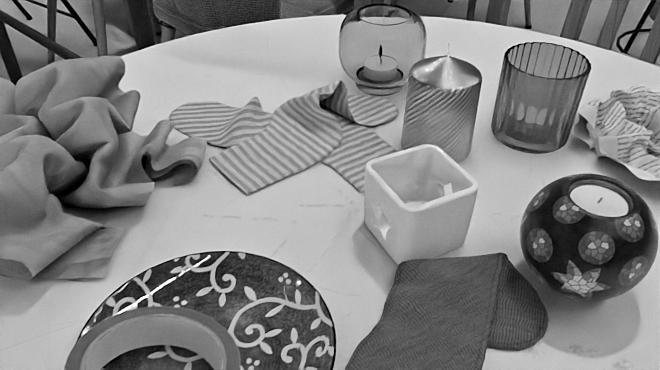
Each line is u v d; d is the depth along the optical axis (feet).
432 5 9.400
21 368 1.323
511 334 1.382
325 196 1.793
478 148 1.995
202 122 2.088
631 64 2.472
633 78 2.379
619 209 1.367
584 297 1.390
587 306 1.472
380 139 2.012
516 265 1.578
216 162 1.902
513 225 1.699
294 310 1.382
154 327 1.281
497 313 1.431
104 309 1.337
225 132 2.013
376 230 1.624
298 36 2.662
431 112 1.809
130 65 2.433
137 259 1.583
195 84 2.317
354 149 1.964
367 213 1.645
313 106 1.998
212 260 1.465
